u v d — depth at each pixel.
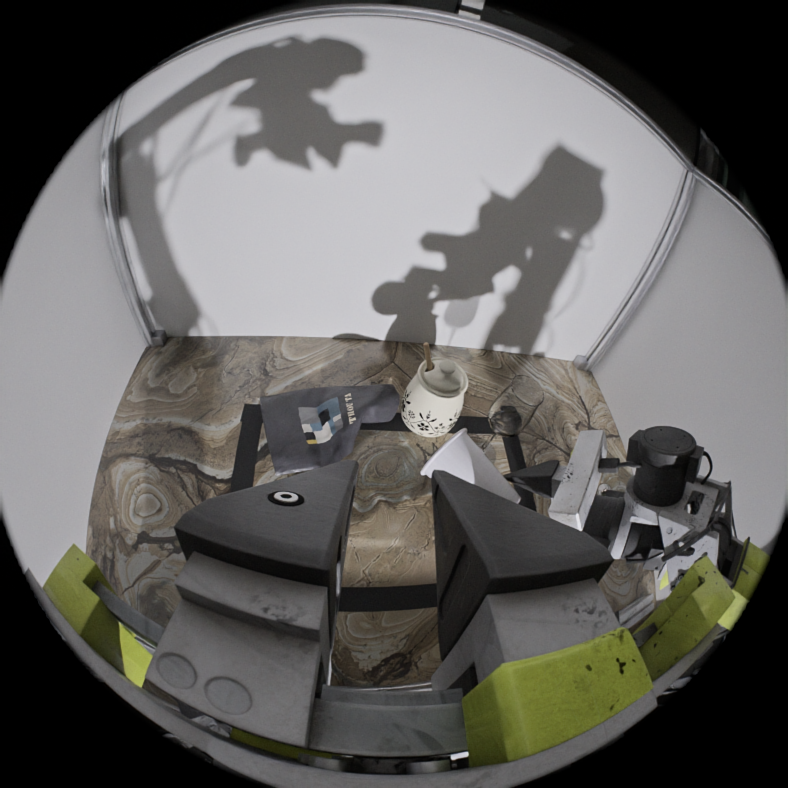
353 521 0.413
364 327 0.604
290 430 0.465
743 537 0.153
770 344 0.134
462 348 0.662
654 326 0.473
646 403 0.507
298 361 0.570
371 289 0.531
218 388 0.504
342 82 0.221
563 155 0.303
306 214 0.400
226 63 0.130
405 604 0.349
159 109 0.150
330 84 0.222
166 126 0.191
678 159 0.191
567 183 0.345
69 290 0.229
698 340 0.346
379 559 0.385
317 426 0.491
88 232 0.228
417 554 0.396
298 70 0.189
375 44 0.162
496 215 0.414
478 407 0.570
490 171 0.349
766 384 0.156
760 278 0.122
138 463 0.384
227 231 0.397
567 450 0.542
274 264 0.467
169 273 0.432
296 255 0.459
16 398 0.119
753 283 0.150
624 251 0.436
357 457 0.474
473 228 0.436
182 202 0.327
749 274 0.155
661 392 0.461
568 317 0.594
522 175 0.348
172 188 0.298
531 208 0.396
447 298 0.556
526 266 0.494
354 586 0.356
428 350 0.441
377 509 0.429
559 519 0.184
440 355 0.637
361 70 0.206
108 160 0.162
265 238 0.423
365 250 0.465
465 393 0.586
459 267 0.500
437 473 0.094
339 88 0.230
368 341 0.629
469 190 0.380
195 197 0.328
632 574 0.382
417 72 0.212
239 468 0.426
